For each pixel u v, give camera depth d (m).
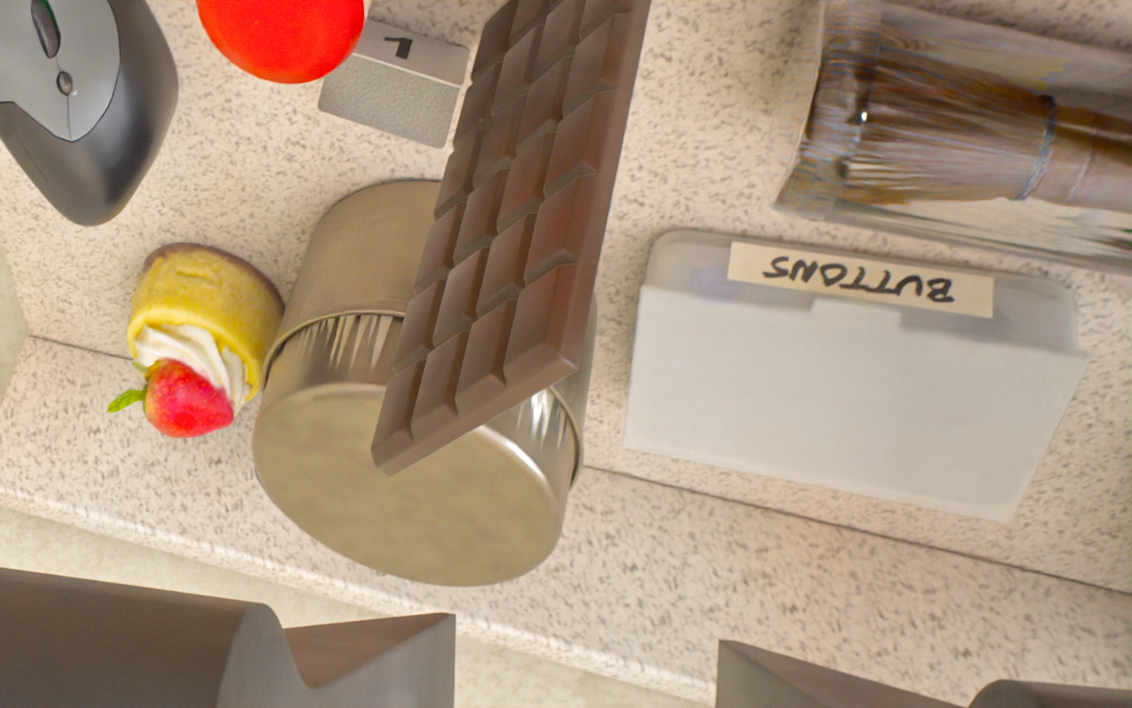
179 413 0.701
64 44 0.571
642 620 0.681
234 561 0.739
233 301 0.691
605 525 0.708
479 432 0.557
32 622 0.084
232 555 0.736
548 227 0.412
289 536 0.734
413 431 0.435
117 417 0.788
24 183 0.721
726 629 0.672
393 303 0.579
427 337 0.455
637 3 0.442
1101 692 0.070
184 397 0.697
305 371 0.589
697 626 0.675
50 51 0.570
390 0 0.549
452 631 0.144
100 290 0.768
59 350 0.818
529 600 0.695
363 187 0.633
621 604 0.686
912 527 0.672
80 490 0.769
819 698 0.107
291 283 0.703
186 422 0.703
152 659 0.080
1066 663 0.640
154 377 0.704
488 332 0.416
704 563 0.690
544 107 0.453
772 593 0.677
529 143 0.455
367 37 0.544
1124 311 0.536
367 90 0.558
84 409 0.795
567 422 0.589
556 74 0.457
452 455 0.573
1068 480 0.612
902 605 0.664
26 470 0.781
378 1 0.551
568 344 0.384
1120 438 0.584
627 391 0.672
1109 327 0.544
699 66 0.521
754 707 0.123
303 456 0.615
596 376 0.672
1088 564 0.647
